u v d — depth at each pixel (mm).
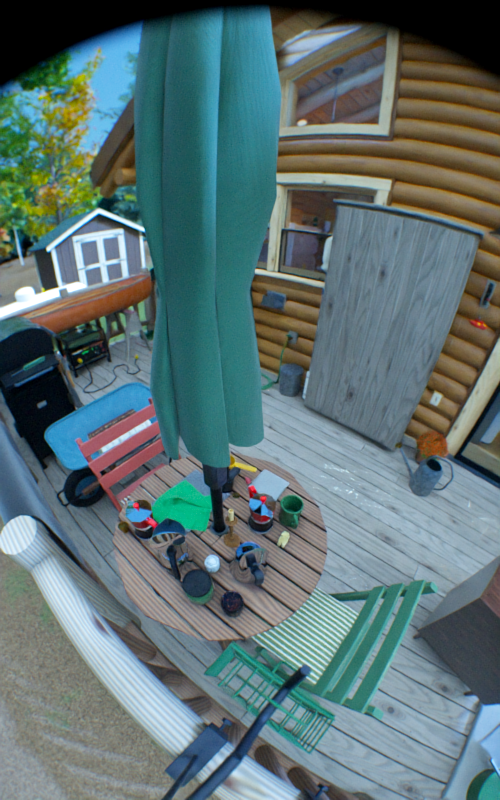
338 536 1810
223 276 381
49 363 1545
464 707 988
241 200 304
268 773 371
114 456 1208
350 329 2019
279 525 1029
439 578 1580
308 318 2644
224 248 352
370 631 749
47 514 959
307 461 2299
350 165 1544
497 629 785
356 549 1742
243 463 1244
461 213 1329
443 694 1059
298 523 1039
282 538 970
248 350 485
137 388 2000
